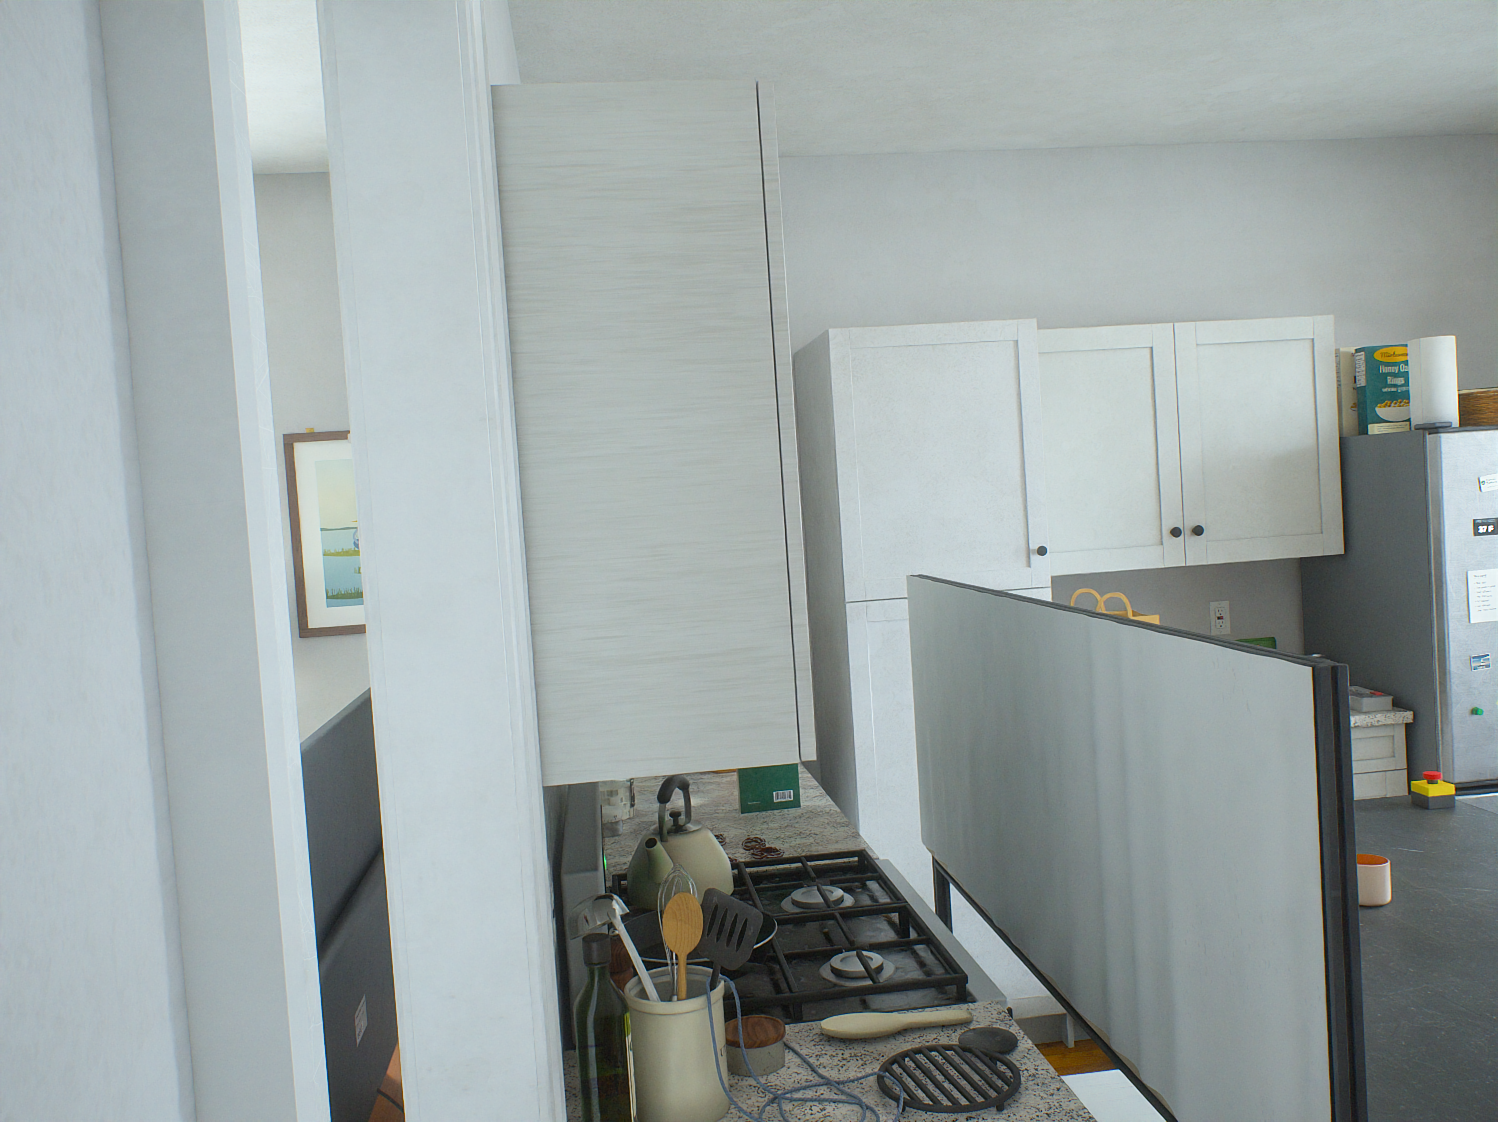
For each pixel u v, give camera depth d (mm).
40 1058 215
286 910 292
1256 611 4392
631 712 1411
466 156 1289
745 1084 1655
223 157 284
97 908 243
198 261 283
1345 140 4370
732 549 1419
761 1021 1737
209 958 289
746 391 1414
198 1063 289
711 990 1571
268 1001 291
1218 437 4010
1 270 221
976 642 2452
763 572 1424
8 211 226
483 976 1322
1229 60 3450
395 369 1288
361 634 4019
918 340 3597
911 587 2961
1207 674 1497
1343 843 1282
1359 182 4382
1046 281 4255
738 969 1843
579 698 1404
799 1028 1818
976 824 2544
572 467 1394
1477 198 4438
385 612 1296
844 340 3570
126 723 264
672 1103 1537
